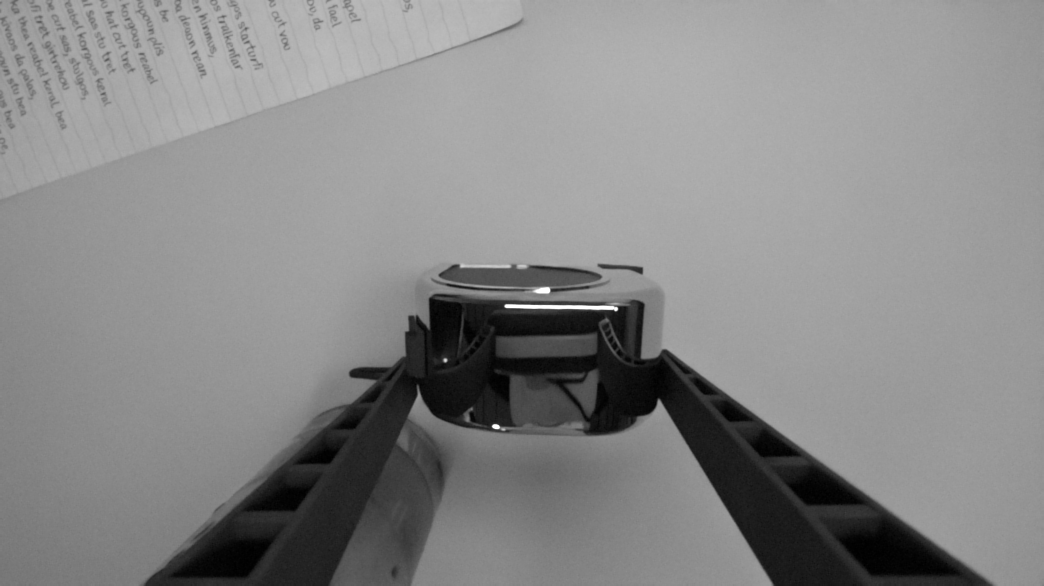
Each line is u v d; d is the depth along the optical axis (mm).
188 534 196
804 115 156
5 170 172
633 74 156
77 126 168
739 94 156
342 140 165
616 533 186
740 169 160
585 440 180
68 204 174
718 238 164
